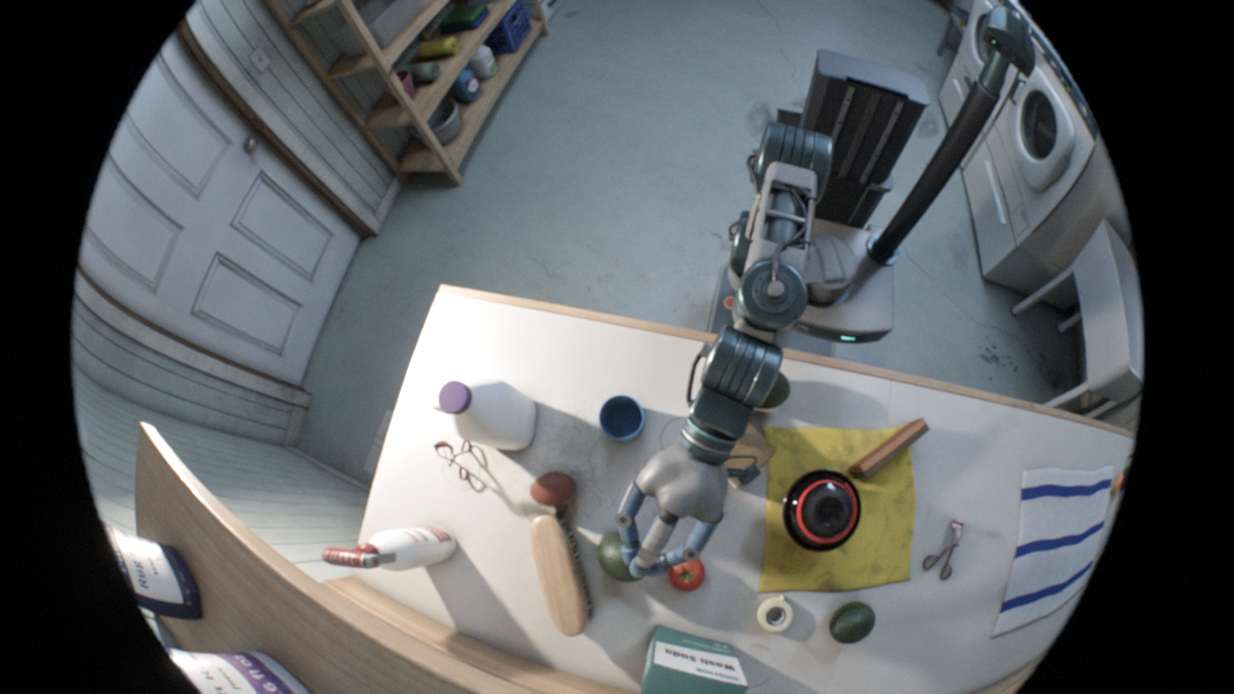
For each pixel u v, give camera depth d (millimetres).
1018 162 1183
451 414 576
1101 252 734
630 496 473
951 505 581
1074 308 1387
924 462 617
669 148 2033
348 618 186
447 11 2054
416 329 1896
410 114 1637
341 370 1892
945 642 491
